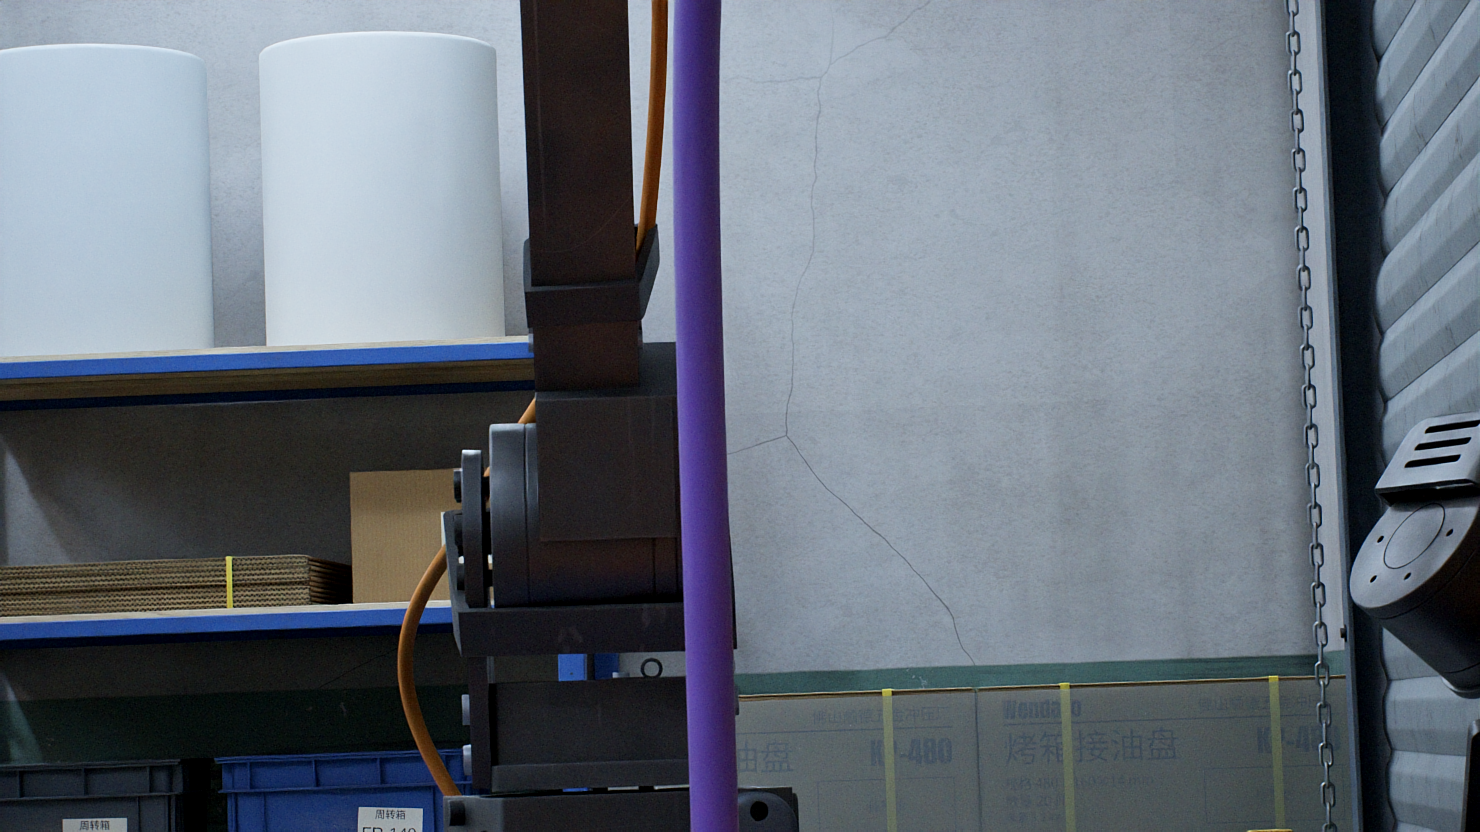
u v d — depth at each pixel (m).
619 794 1.280
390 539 6.355
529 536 1.260
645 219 1.276
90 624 6.236
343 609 6.218
